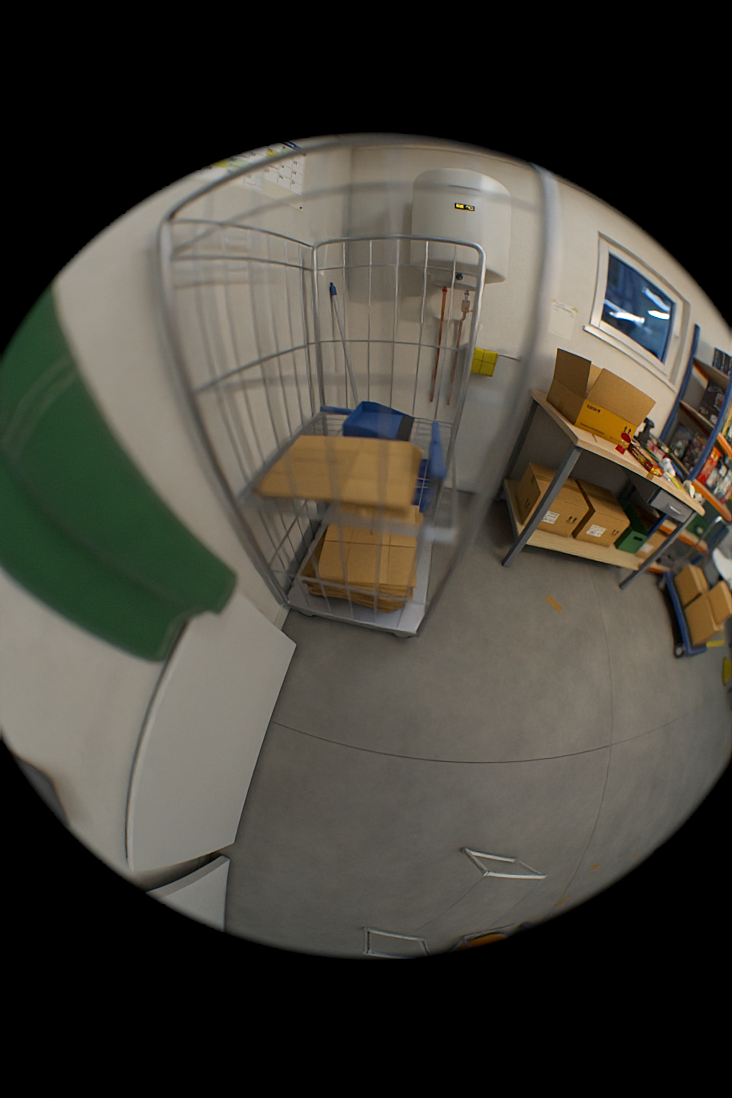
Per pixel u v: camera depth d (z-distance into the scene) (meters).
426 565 1.133
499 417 1.270
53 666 0.137
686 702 0.534
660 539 1.036
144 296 0.148
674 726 0.477
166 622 0.382
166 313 0.194
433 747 0.772
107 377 0.182
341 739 0.796
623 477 1.211
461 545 0.495
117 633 0.265
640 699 0.714
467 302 0.183
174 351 0.257
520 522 1.255
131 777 0.215
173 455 0.396
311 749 0.761
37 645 0.113
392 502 0.535
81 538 0.178
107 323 0.119
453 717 0.849
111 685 0.263
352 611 0.986
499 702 0.874
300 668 0.979
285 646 0.943
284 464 0.631
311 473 0.602
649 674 0.791
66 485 0.134
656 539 1.055
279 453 0.725
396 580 0.921
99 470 0.172
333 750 0.764
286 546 1.033
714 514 0.852
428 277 0.740
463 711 0.863
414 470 0.628
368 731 0.821
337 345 0.997
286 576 1.082
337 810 0.593
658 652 0.862
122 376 0.211
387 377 0.285
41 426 0.073
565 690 0.863
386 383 0.292
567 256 0.353
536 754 0.692
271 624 0.837
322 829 0.527
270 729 0.797
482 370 1.030
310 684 0.937
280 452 0.729
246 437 0.621
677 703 0.573
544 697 0.860
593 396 0.601
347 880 0.341
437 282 0.619
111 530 0.212
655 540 1.064
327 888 0.295
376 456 0.655
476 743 0.768
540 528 1.213
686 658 0.748
